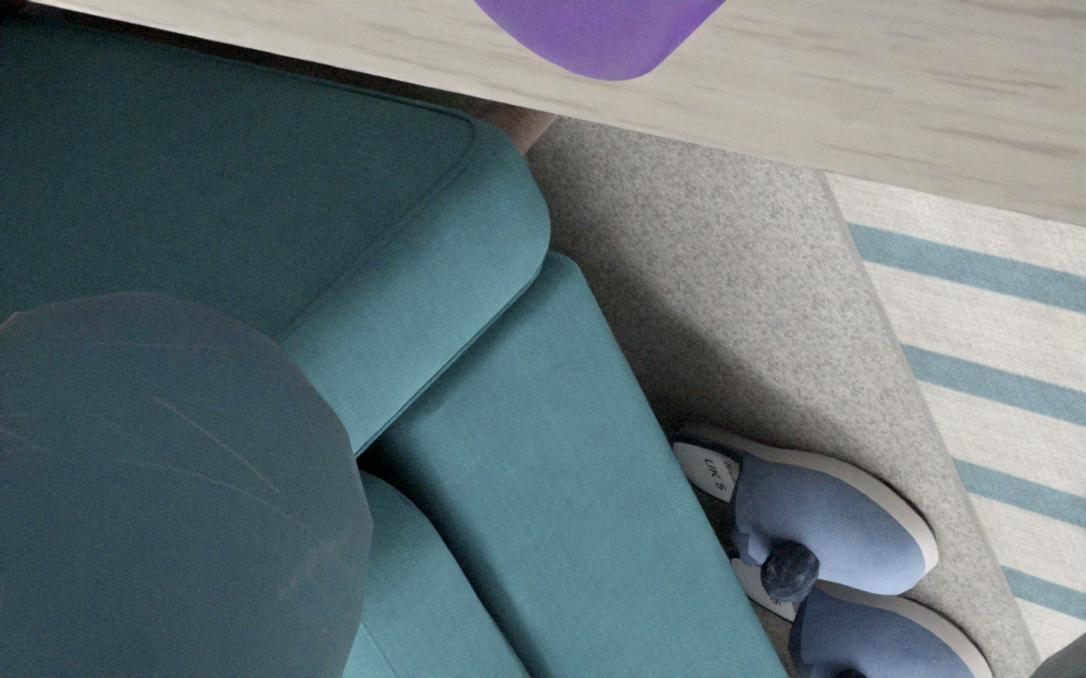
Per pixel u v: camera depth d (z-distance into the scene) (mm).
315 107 1837
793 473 2080
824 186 1819
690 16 221
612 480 1904
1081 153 247
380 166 1749
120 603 152
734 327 2042
